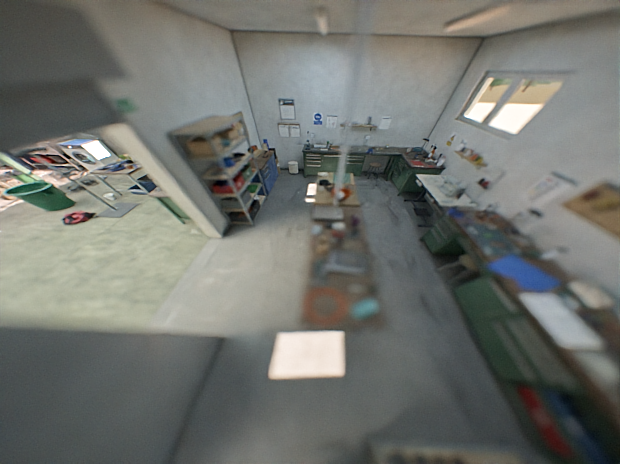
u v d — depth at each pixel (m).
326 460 1.334
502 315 1.635
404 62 3.102
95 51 1.025
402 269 2.640
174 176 1.934
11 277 2.398
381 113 3.795
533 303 1.452
